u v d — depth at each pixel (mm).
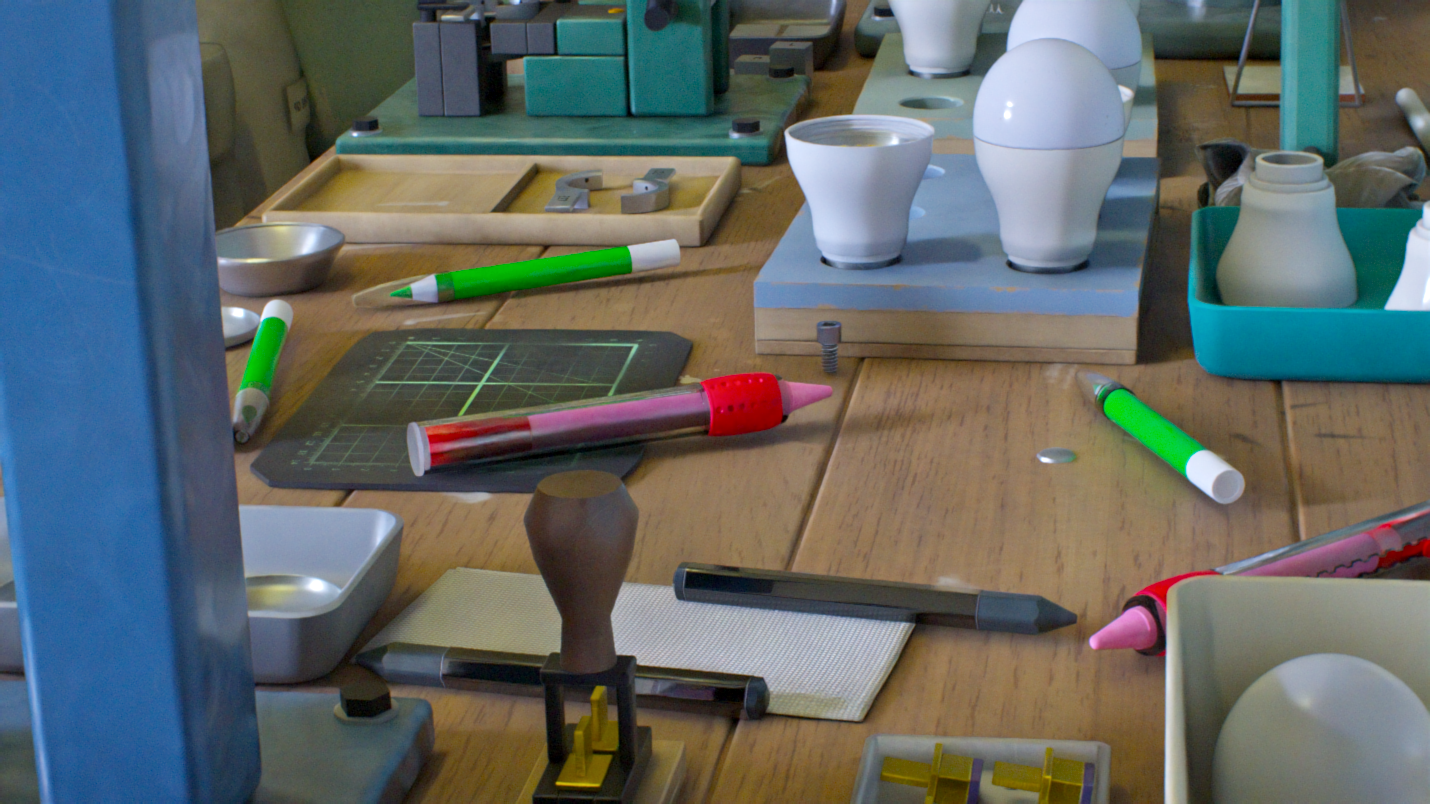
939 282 1052
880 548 872
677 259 1171
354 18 4442
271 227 1210
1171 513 894
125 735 638
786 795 709
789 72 1490
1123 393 971
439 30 1415
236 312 1131
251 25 4137
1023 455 951
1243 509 895
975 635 804
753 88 1473
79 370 611
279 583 837
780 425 988
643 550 876
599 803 671
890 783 707
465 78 1420
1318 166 1089
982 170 1055
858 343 1060
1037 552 865
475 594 838
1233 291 1098
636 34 1397
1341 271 1092
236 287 1165
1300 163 1106
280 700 735
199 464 630
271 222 1210
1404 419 975
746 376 968
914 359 1058
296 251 1206
